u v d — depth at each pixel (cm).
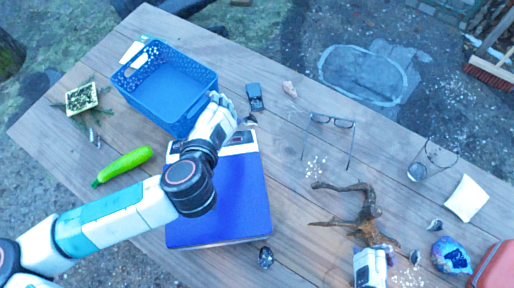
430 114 179.1
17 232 151.1
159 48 94.9
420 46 203.6
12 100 189.9
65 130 91.1
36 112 94.4
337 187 78.8
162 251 75.1
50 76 197.9
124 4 140.4
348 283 71.1
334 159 85.4
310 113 86.9
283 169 84.4
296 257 74.1
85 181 83.6
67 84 99.2
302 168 84.4
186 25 109.6
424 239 75.0
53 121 92.7
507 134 172.3
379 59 198.3
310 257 74.1
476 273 67.9
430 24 213.5
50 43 212.2
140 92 95.9
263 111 92.6
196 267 73.4
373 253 57.9
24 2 235.3
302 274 72.3
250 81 97.6
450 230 75.8
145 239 76.5
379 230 76.5
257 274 72.5
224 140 56.1
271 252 71.0
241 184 71.2
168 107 93.1
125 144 88.6
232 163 73.5
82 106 90.5
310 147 87.2
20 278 37.7
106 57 103.9
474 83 189.4
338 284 71.0
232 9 221.2
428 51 201.6
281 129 89.8
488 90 186.8
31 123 92.6
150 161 86.1
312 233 76.6
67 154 87.4
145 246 75.7
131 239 76.5
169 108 93.0
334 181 82.6
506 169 162.3
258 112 92.5
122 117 92.7
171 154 78.1
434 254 70.1
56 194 160.5
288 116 91.7
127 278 141.4
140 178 83.8
